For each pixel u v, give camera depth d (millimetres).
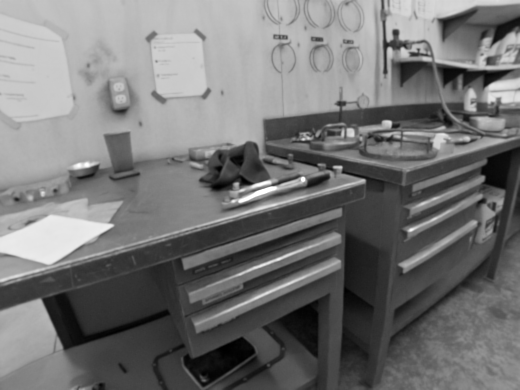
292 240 658
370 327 1156
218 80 1145
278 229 598
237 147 747
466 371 1096
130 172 879
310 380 931
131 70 978
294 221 620
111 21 894
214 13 1065
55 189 756
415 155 819
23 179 879
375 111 1624
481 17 1821
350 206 1009
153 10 952
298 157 1133
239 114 1226
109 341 1120
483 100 2336
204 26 1061
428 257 959
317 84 1389
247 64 1188
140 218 545
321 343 874
